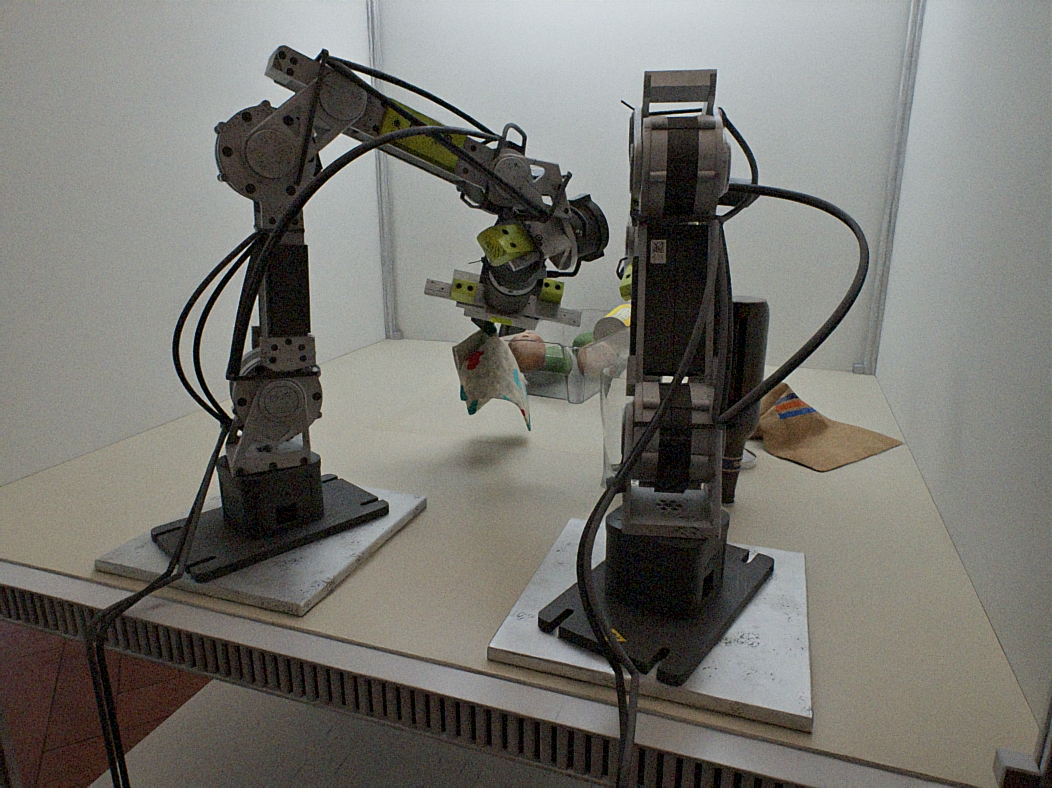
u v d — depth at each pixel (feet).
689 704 1.664
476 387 3.124
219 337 3.996
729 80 4.457
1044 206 1.864
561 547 2.320
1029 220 1.967
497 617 2.016
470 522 2.587
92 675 2.024
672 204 1.953
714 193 1.914
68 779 4.383
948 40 3.266
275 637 1.947
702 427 1.797
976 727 1.599
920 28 4.006
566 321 3.008
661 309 1.966
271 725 3.779
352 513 2.495
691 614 1.876
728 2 4.348
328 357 4.998
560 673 1.765
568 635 1.838
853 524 2.559
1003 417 2.029
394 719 1.807
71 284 3.130
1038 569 1.682
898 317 3.897
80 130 3.106
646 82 2.074
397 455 3.236
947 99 3.169
